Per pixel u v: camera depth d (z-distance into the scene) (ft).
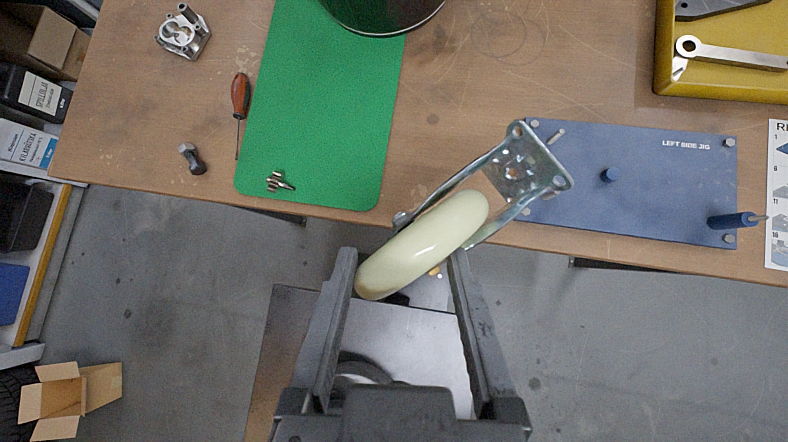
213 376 4.263
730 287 3.701
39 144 4.429
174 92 1.559
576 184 1.220
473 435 0.289
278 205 1.396
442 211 0.554
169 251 4.640
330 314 0.465
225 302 4.411
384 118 1.389
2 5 4.441
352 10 1.251
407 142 1.371
